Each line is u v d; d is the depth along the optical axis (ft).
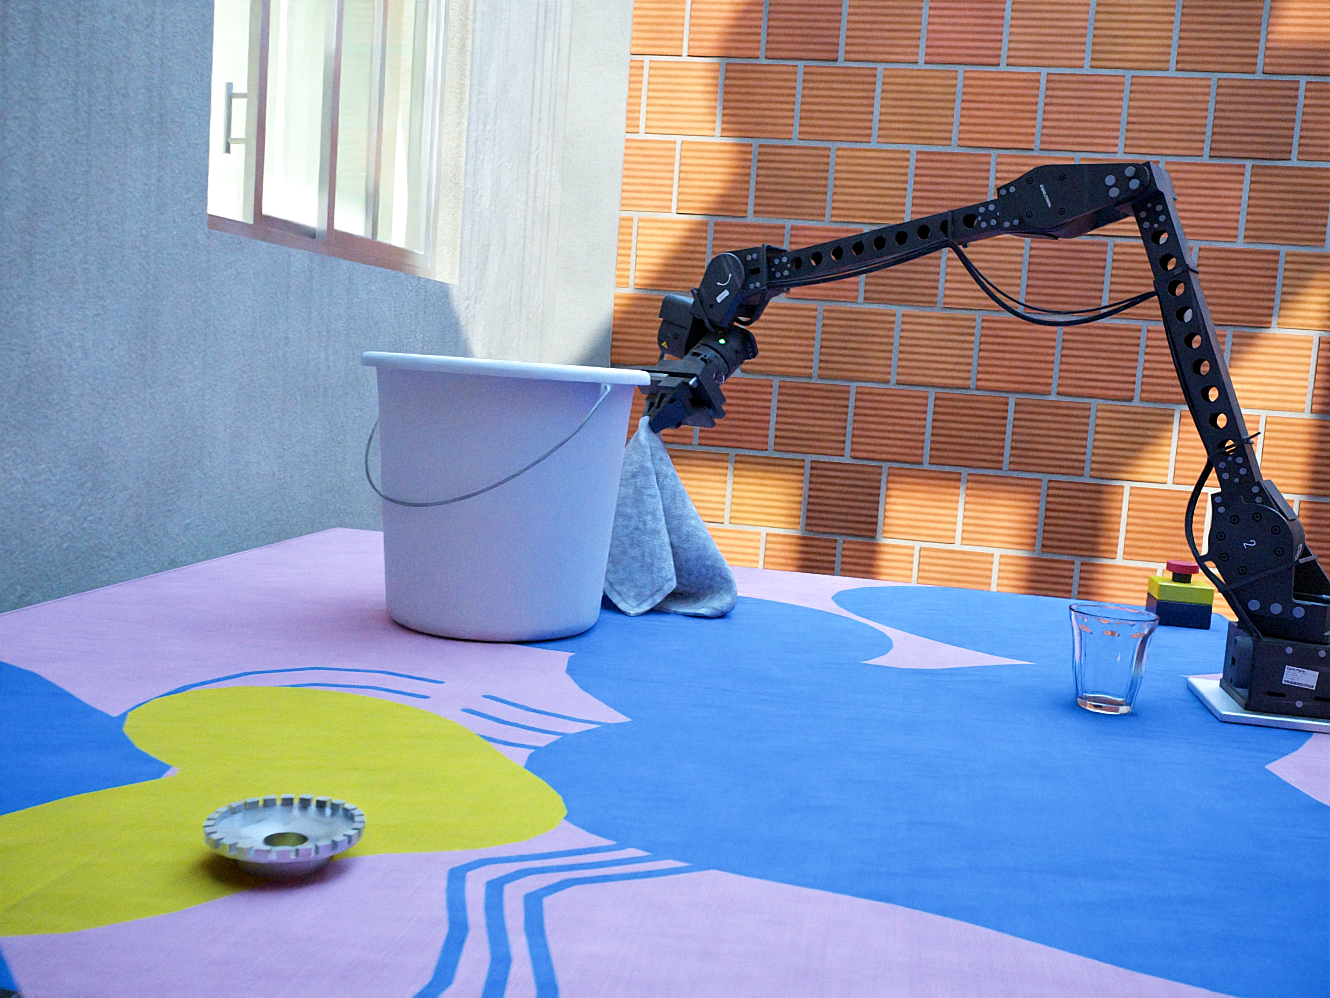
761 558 11.305
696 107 11.054
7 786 2.560
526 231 10.311
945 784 3.004
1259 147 10.300
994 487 10.900
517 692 3.551
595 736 3.188
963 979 2.022
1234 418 3.957
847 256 4.739
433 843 2.423
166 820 2.442
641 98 11.129
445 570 4.077
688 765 3.009
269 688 3.412
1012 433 10.837
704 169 11.079
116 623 4.033
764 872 2.397
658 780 2.885
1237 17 10.255
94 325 4.875
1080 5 10.450
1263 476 10.517
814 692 3.790
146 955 1.911
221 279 5.755
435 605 4.110
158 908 2.068
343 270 7.002
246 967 1.896
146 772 2.698
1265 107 10.267
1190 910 2.362
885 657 4.341
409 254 8.387
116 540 5.136
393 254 8.125
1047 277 10.671
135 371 5.164
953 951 2.119
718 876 2.363
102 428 4.981
